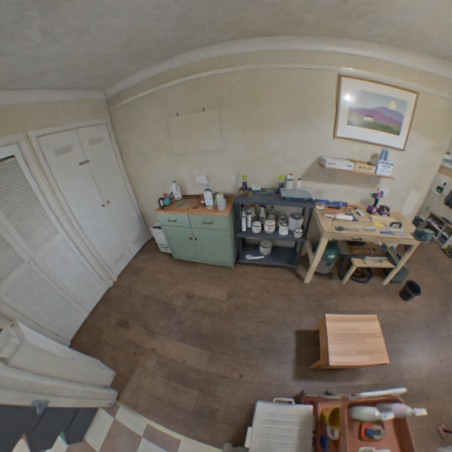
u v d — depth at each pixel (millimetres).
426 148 832
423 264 1450
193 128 1446
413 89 612
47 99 713
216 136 1458
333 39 608
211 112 1310
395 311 1111
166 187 1988
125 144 1697
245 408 772
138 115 1430
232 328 1360
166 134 1536
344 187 1420
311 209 1335
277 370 992
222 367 1062
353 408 317
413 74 542
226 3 403
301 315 1374
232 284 1795
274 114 1200
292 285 1686
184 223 1674
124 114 1437
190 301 1639
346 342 791
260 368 1027
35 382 319
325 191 1516
